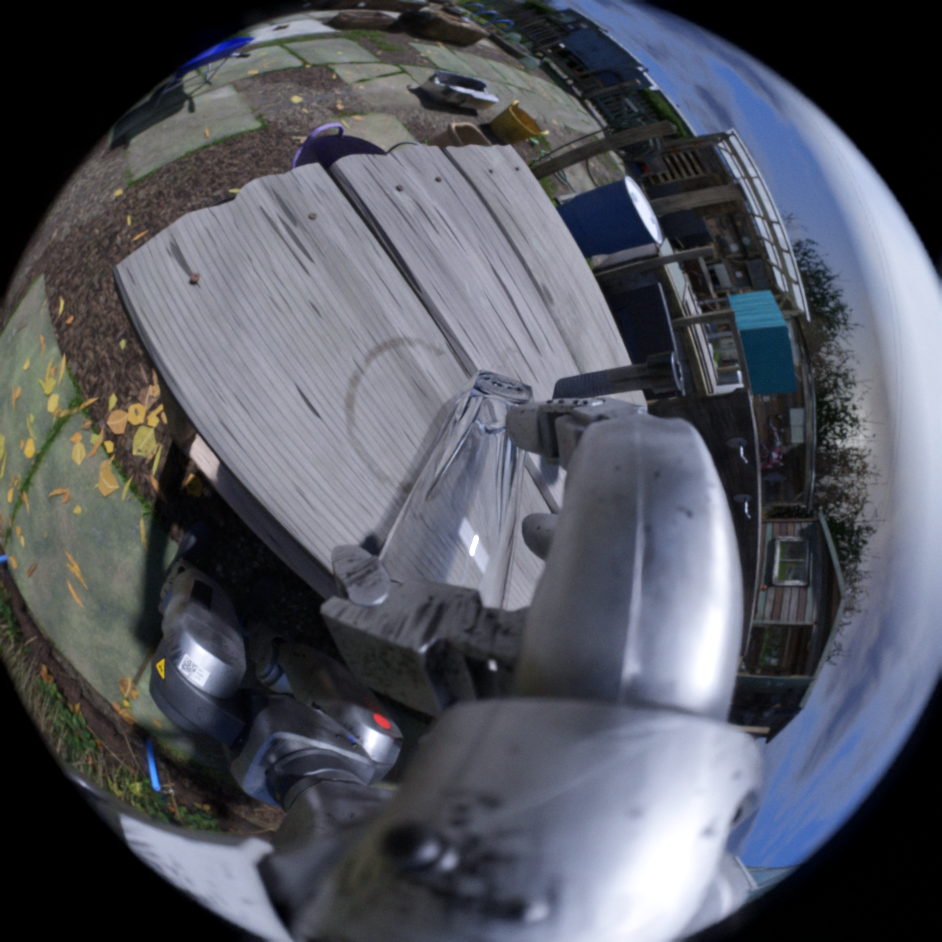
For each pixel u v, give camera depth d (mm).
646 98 3665
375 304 243
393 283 255
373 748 341
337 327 224
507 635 70
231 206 156
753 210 3972
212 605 312
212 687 228
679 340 2129
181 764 549
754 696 2906
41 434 366
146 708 533
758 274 5175
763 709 2698
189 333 154
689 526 52
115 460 584
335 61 762
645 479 63
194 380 160
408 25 868
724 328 6777
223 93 434
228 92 451
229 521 828
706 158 4088
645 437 77
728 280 5705
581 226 1454
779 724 2893
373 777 324
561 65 2891
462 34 1211
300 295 204
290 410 204
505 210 356
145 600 621
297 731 238
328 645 1005
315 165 195
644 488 61
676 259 1656
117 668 498
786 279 3958
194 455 584
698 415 555
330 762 230
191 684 213
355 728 352
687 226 4484
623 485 64
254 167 741
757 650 4936
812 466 5370
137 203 447
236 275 170
